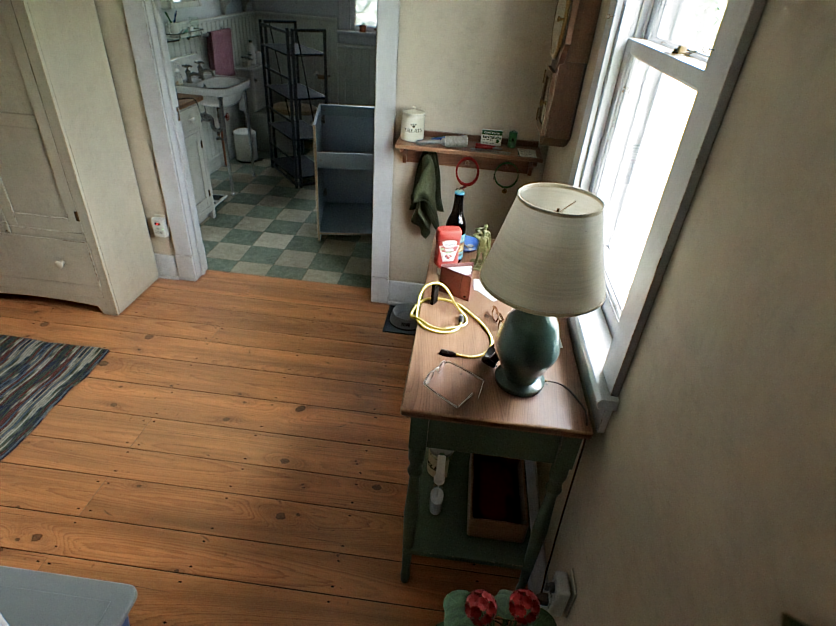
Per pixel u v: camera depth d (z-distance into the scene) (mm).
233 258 3398
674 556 816
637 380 1050
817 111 602
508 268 1064
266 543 1764
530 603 928
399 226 2818
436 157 2561
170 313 2837
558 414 1234
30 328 2644
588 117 1666
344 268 3390
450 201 2711
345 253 3566
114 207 2654
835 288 542
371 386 2459
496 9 2224
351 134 3838
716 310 775
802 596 538
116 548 1713
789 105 656
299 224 3905
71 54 2255
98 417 2179
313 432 2193
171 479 1950
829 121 580
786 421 594
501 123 2474
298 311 2940
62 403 2231
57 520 1781
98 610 1307
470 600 918
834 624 494
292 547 1758
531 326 1175
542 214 1000
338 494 1947
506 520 1646
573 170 1798
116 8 2377
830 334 542
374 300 3066
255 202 4195
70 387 2295
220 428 2176
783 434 596
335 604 1612
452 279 1623
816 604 519
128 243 2803
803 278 593
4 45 2090
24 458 1983
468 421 1209
